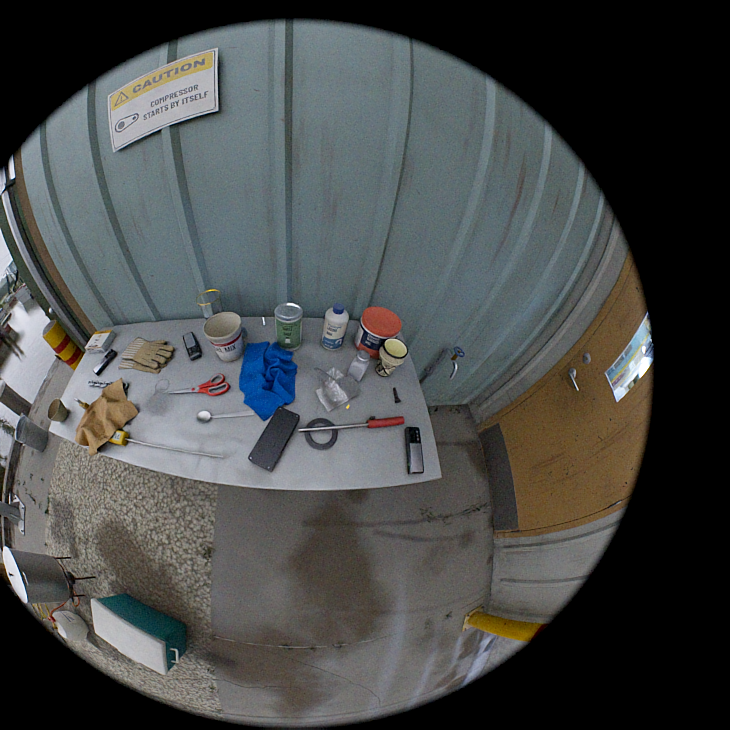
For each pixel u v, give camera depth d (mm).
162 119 182
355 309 781
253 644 513
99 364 647
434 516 1005
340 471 481
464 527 913
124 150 230
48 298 547
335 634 572
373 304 759
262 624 627
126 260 550
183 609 621
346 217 495
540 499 528
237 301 771
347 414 572
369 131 267
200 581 778
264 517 1066
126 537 858
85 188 274
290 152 339
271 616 670
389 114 207
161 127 204
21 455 924
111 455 467
